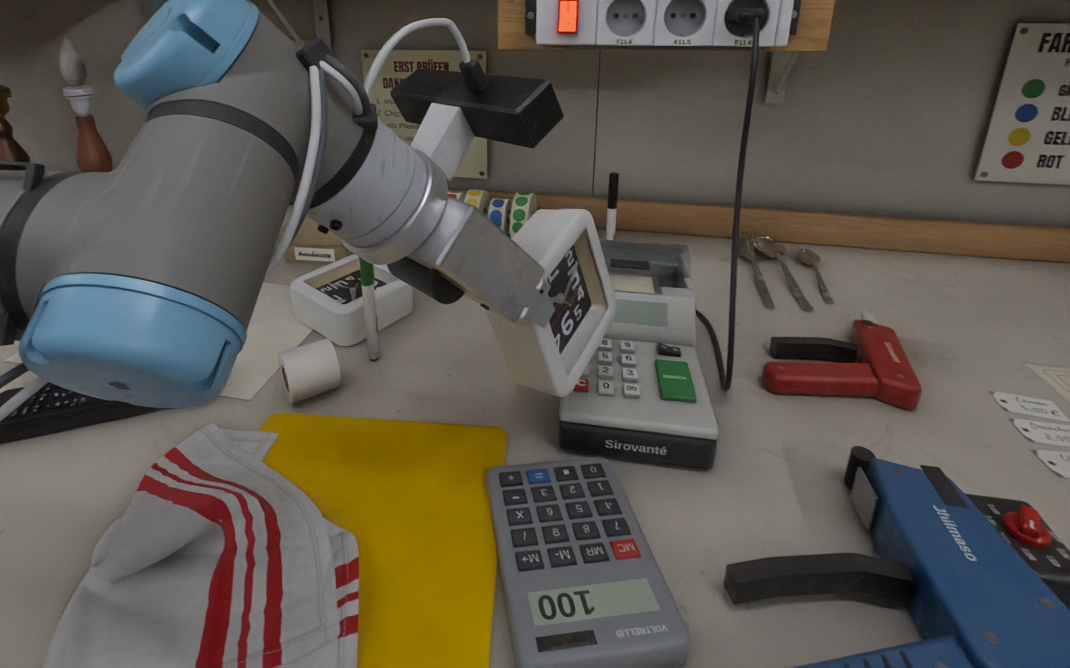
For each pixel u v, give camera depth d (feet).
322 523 1.316
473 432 1.621
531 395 1.779
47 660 1.042
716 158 2.841
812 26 1.862
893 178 2.689
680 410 1.502
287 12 3.109
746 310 2.231
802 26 1.868
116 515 1.387
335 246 2.611
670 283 2.108
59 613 1.168
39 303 0.573
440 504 1.395
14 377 0.677
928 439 1.585
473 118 1.062
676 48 1.975
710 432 1.434
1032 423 1.633
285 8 3.105
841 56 2.580
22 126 3.775
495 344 2.038
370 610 1.157
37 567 1.263
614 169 2.974
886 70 2.557
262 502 1.298
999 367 1.878
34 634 1.130
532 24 2.044
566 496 1.352
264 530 1.241
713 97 2.756
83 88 3.008
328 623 1.125
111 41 3.417
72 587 1.219
